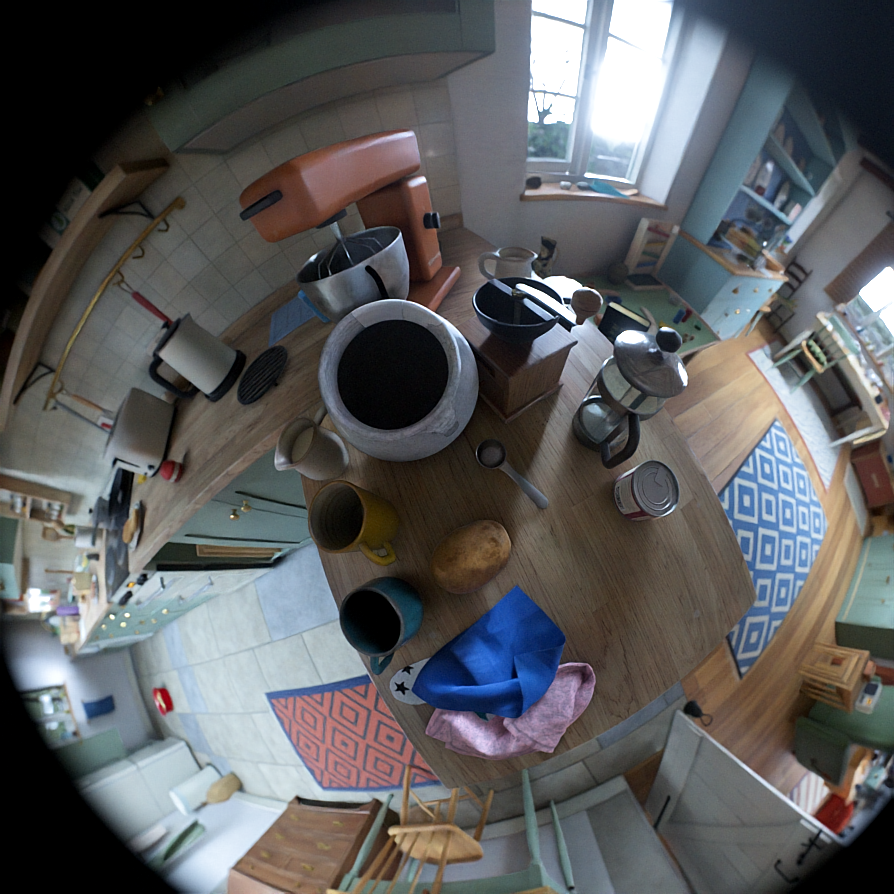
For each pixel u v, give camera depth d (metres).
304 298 0.359
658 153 0.383
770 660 0.801
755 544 1.056
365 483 0.330
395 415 0.339
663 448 0.326
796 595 0.897
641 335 0.183
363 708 0.926
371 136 0.111
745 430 1.288
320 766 0.762
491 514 0.312
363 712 0.918
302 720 0.872
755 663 0.823
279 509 0.657
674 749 0.677
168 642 0.934
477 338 0.263
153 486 0.365
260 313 0.488
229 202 0.176
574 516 0.306
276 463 0.246
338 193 0.137
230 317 0.429
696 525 0.291
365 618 0.246
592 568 0.287
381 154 0.139
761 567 1.008
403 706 0.242
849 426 1.140
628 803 0.515
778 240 0.586
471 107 0.206
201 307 0.335
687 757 0.558
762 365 1.478
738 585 0.258
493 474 0.326
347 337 0.183
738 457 1.233
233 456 0.362
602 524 0.301
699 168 0.354
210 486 0.351
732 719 0.719
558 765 0.795
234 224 0.230
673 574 0.275
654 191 0.561
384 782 0.758
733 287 0.744
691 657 0.236
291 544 0.970
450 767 0.209
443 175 0.384
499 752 0.178
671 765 0.626
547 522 0.306
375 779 0.762
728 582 0.261
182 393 0.337
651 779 0.673
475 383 0.259
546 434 0.339
